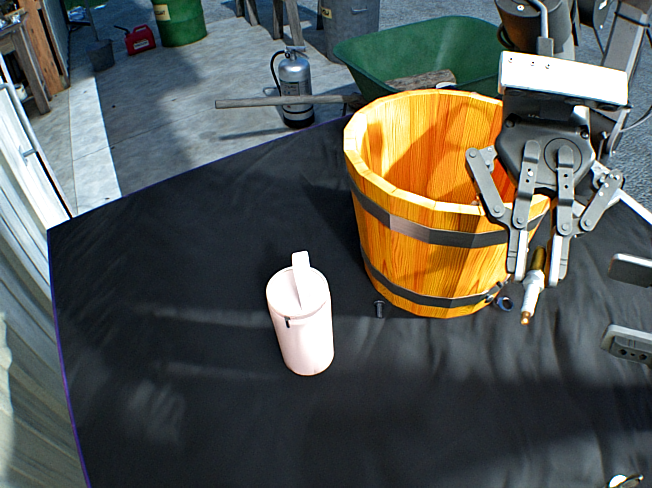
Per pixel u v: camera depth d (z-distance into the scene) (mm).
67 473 643
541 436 419
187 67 3388
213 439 449
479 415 447
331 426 454
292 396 482
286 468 424
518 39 300
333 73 3063
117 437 451
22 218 995
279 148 821
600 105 247
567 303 536
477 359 495
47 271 1067
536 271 296
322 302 415
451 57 2052
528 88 256
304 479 415
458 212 381
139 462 430
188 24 3681
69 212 1596
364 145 519
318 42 3536
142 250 658
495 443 422
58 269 642
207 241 661
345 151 455
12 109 1124
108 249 665
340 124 867
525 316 276
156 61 3585
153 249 658
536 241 617
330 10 2858
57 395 744
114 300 592
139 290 602
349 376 494
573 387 454
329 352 488
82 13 5123
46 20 2944
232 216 697
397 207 410
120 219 714
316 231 660
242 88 2994
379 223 455
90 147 2637
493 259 440
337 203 701
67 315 577
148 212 720
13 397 590
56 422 714
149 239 674
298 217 684
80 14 4954
